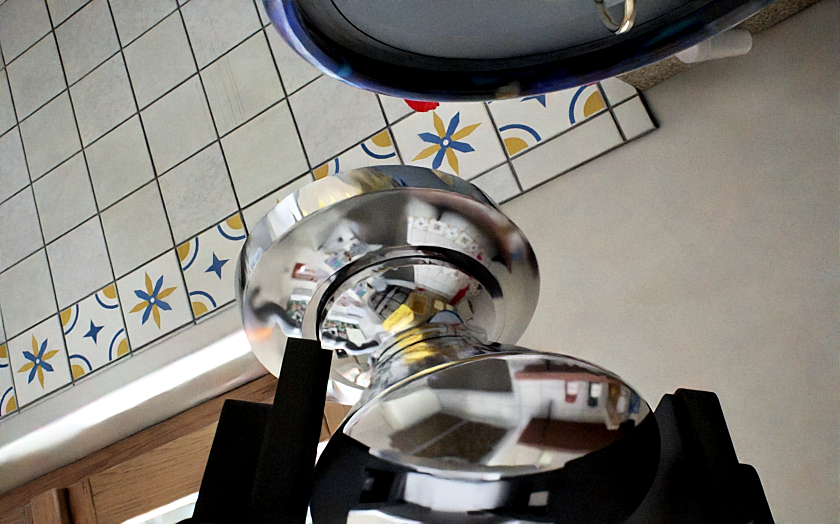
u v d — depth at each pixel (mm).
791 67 817
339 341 201
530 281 221
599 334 874
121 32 1294
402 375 157
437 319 191
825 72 802
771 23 821
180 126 1207
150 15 1267
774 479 777
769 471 780
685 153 855
